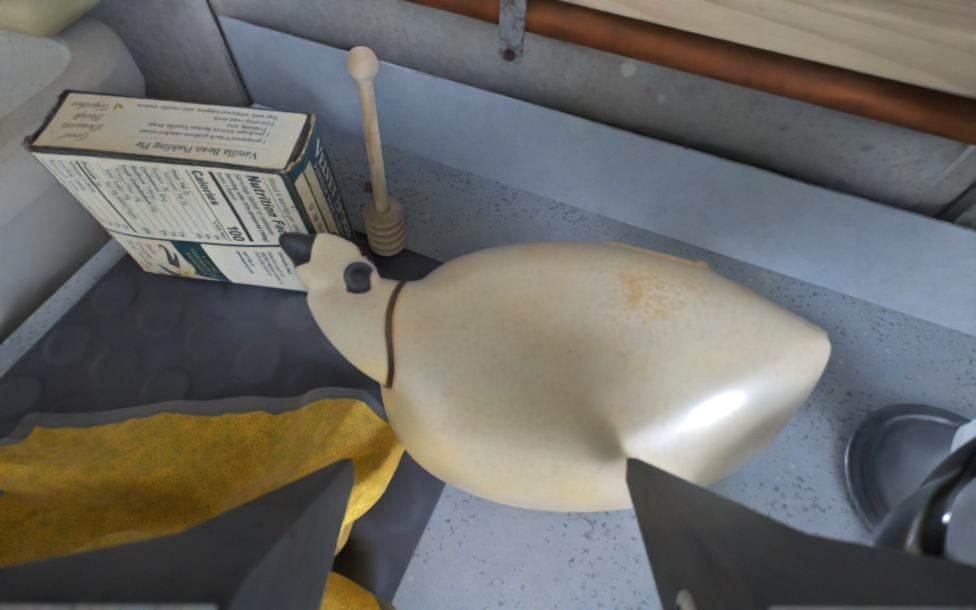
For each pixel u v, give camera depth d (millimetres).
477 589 203
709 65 209
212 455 221
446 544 212
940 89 156
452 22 264
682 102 247
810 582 68
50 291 310
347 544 207
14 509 211
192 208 219
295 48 303
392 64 284
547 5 221
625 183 280
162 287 272
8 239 277
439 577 206
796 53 164
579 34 221
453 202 311
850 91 196
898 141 221
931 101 189
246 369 248
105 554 76
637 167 268
